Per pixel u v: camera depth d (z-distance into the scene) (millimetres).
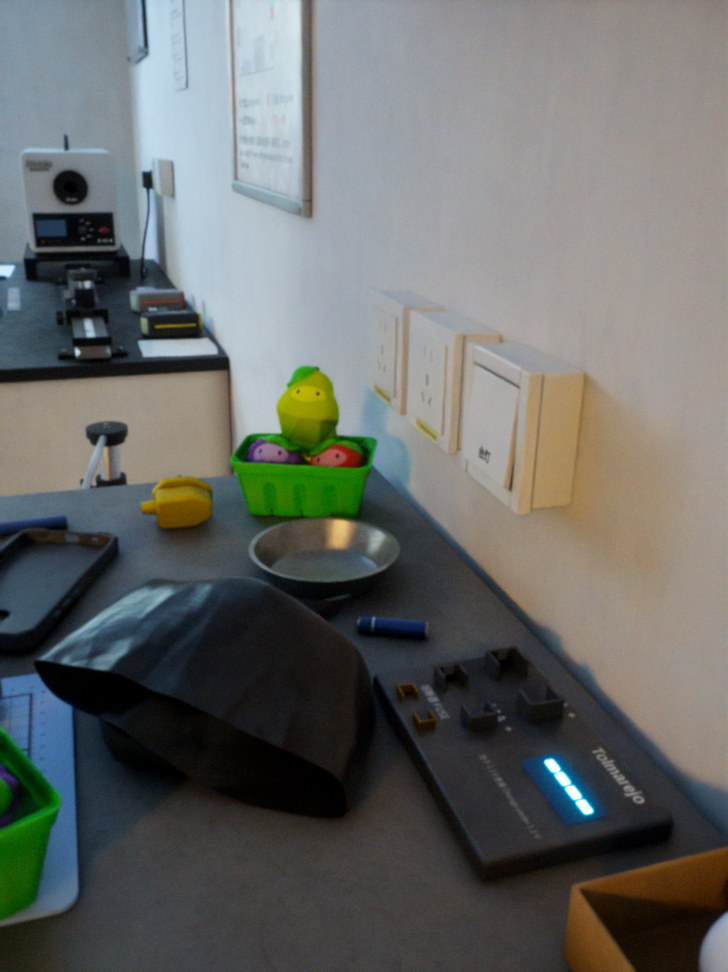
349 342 954
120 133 3237
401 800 434
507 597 644
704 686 441
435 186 698
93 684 475
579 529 540
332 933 361
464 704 473
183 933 360
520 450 522
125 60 3162
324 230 1005
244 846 404
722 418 411
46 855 393
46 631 562
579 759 446
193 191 1949
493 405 549
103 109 3194
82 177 2444
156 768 453
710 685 437
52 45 3080
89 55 3123
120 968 345
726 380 406
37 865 357
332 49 914
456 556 684
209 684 437
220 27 1477
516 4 553
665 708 474
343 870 392
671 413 446
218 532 718
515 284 588
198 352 1717
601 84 476
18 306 2125
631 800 419
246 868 392
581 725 471
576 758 446
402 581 645
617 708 519
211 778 436
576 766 441
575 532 545
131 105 3216
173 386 1695
